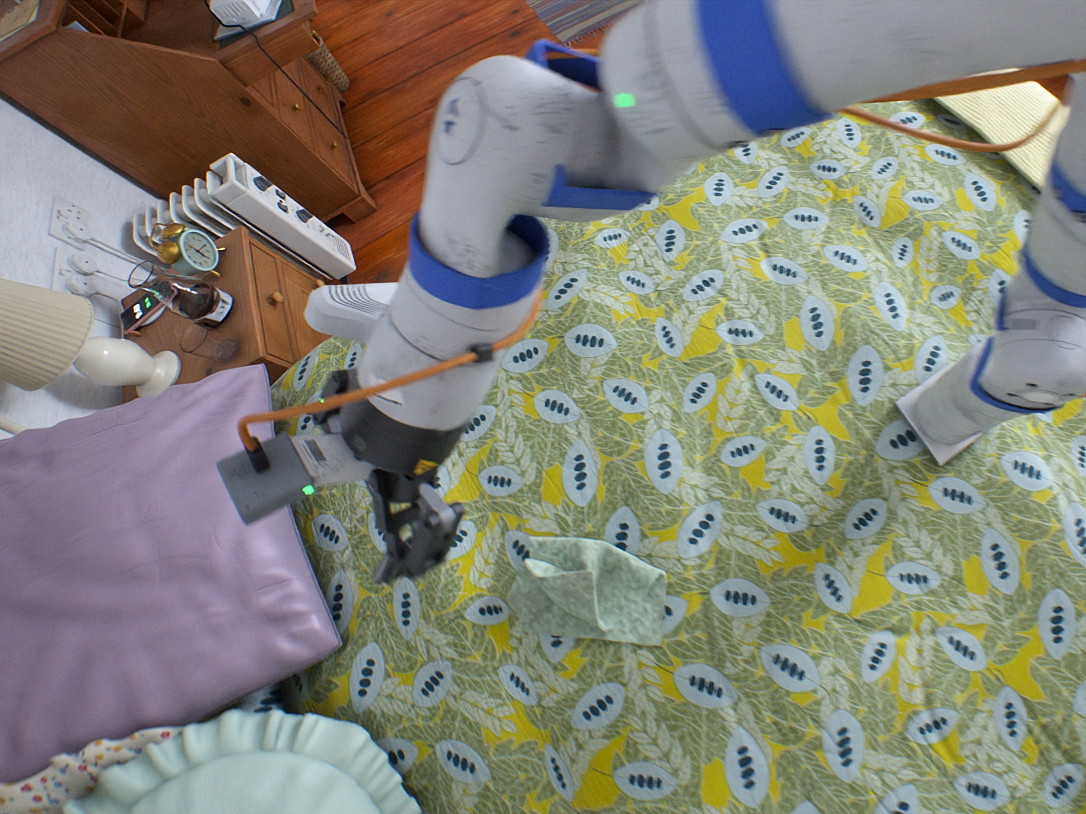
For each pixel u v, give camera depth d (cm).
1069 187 26.1
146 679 45.0
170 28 129.9
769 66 16.4
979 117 98.8
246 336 96.6
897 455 71.2
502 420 74.8
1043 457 70.5
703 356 78.8
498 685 58.4
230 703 50.6
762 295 83.6
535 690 58.8
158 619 48.2
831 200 93.6
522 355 80.0
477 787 53.0
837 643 61.2
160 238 92.8
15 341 63.2
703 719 56.9
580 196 22.6
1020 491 67.9
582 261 87.2
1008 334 45.4
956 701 57.5
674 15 17.2
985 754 55.2
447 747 55.2
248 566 55.6
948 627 62.1
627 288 84.9
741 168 98.6
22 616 42.9
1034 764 54.7
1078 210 26.2
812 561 66.0
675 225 90.5
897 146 98.5
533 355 79.9
